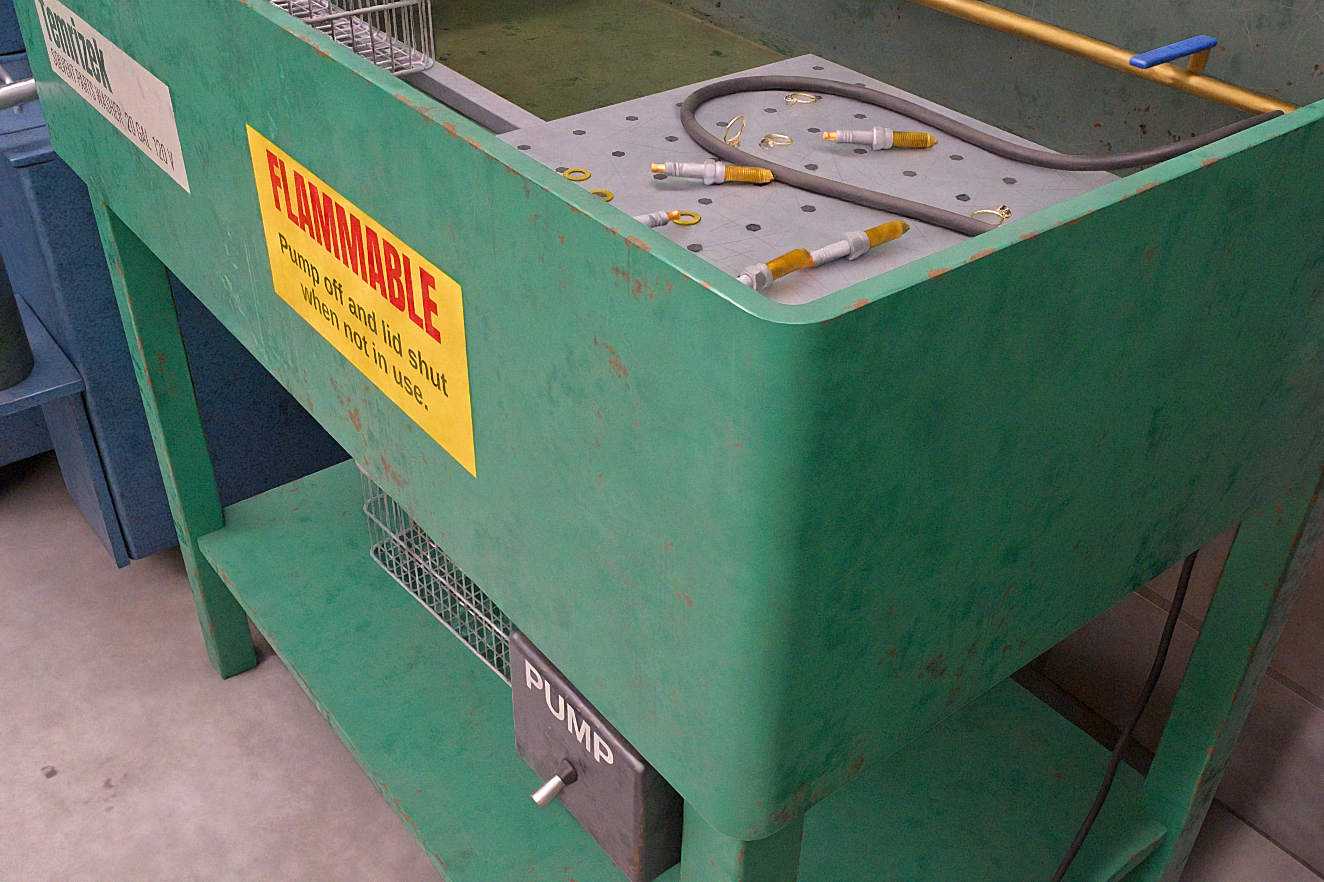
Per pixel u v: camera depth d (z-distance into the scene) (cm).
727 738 53.5
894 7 111.5
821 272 71.9
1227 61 89.4
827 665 52.8
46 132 133.7
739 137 87.6
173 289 145.1
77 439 148.1
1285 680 129.3
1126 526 65.6
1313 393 73.5
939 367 47.3
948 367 47.7
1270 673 130.4
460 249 57.3
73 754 144.6
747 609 49.0
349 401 76.3
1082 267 50.3
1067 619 66.6
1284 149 56.4
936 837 111.0
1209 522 72.9
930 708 61.3
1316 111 57.6
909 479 49.8
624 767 62.3
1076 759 118.4
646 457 50.6
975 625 60.0
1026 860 109.2
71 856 133.6
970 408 50.1
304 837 136.1
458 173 54.9
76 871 132.1
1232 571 97.4
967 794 114.8
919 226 76.9
